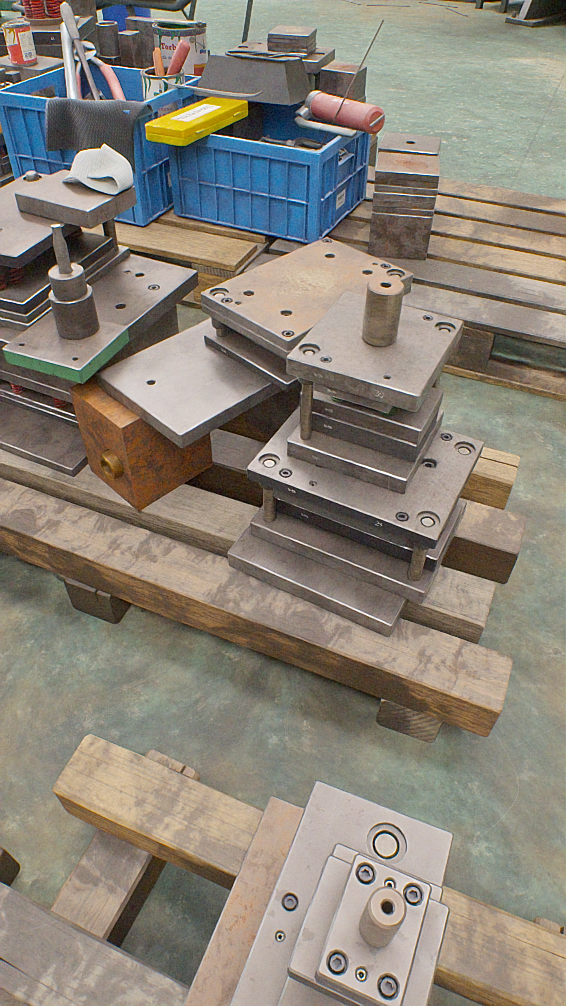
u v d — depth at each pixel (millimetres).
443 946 574
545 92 3061
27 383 1019
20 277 926
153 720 868
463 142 2512
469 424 1306
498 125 2676
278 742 849
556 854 756
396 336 702
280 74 1526
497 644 955
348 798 509
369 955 354
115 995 546
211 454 991
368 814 500
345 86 1939
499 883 735
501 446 1261
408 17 4344
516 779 818
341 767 827
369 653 783
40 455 993
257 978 426
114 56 2050
